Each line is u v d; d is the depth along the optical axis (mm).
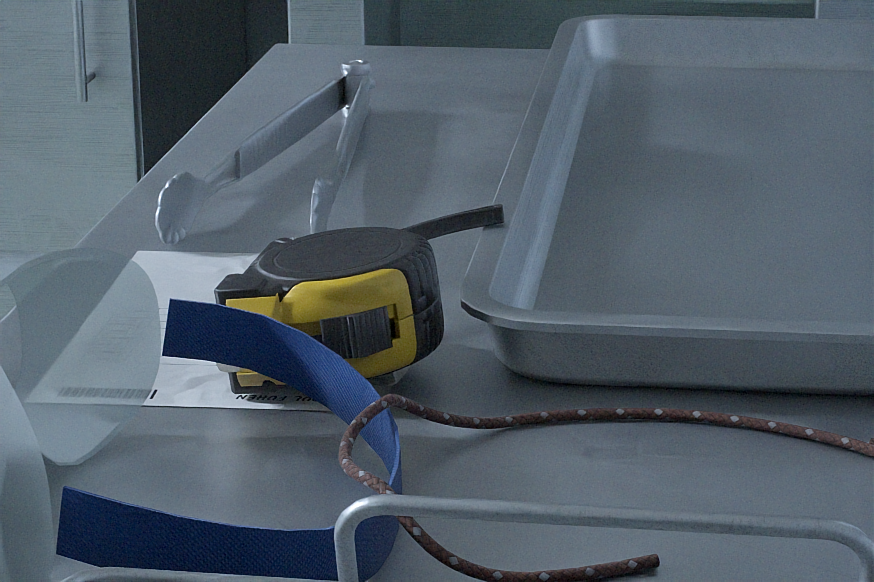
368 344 712
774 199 956
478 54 1281
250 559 553
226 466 675
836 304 814
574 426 706
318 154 1053
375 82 1138
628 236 901
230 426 707
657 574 599
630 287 835
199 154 1054
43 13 2250
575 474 667
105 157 2293
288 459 680
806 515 636
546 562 607
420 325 726
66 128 2288
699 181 986
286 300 712
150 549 545
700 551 613
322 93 1084
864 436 696
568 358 732
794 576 597
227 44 2694
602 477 665
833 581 594
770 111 1119
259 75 1228
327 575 573
